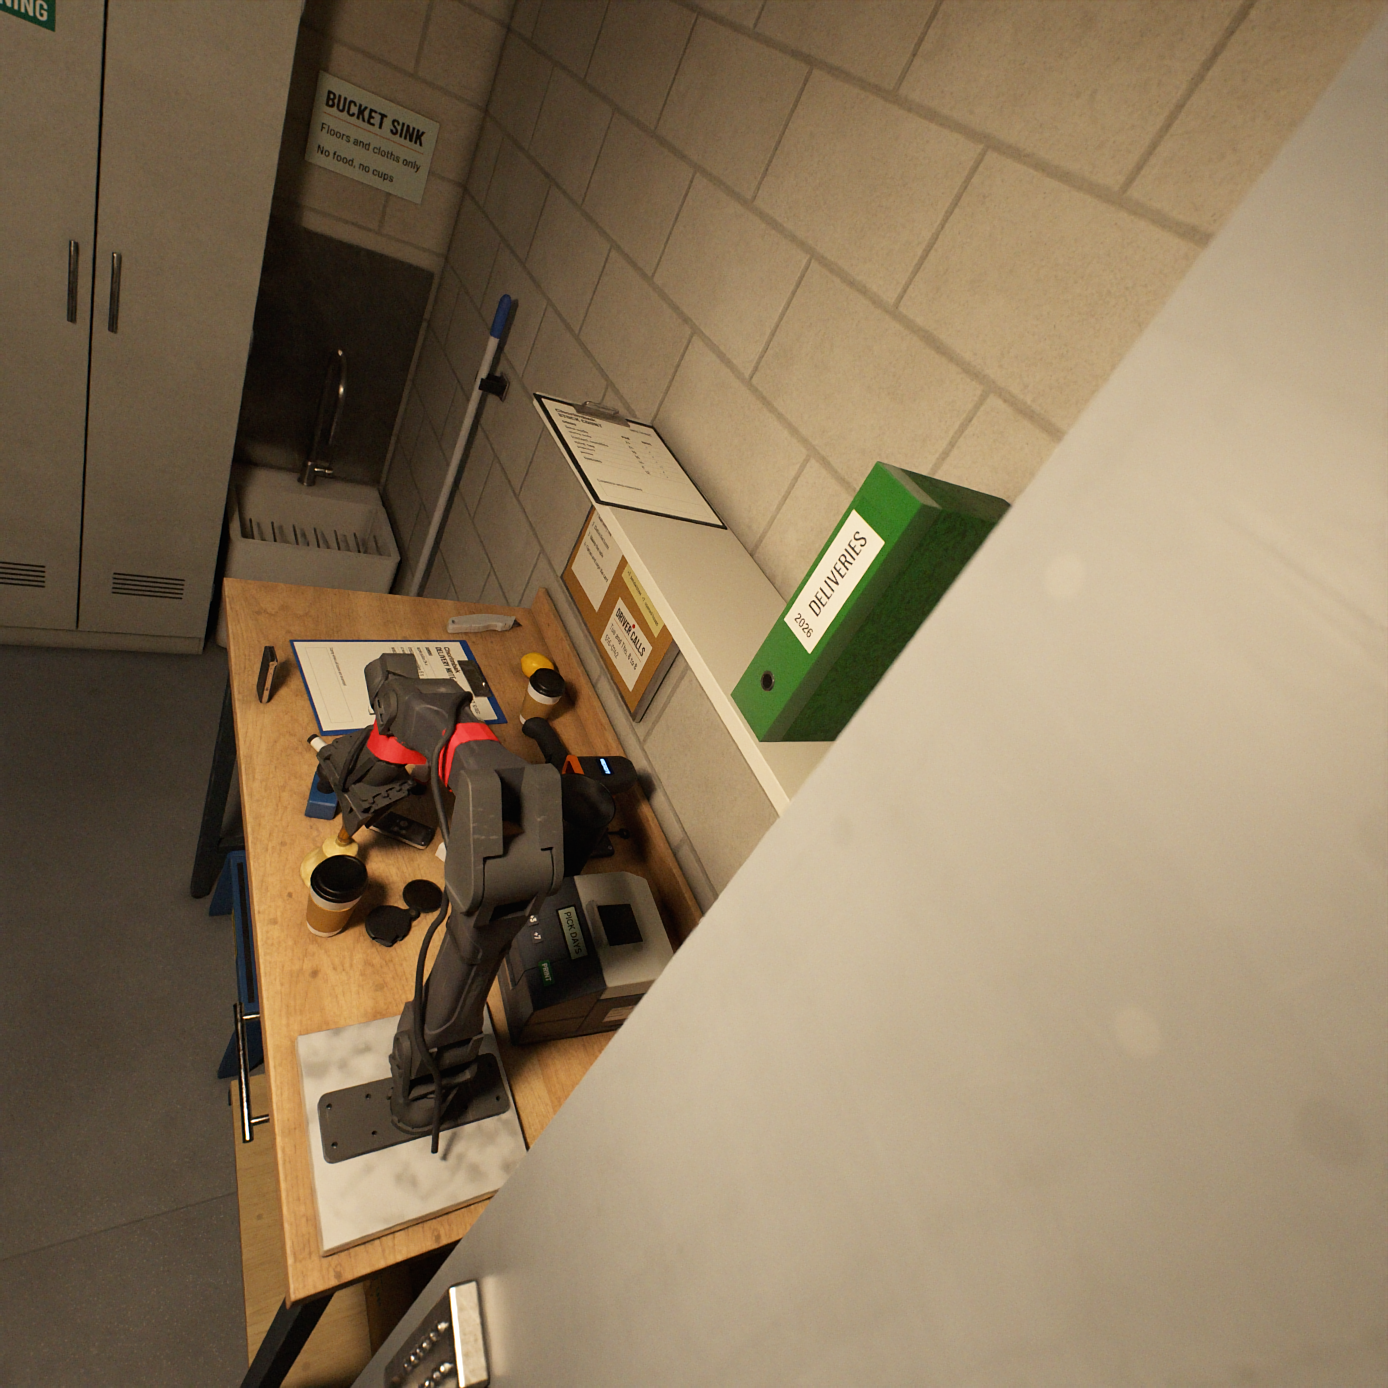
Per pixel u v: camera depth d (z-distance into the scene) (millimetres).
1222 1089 210
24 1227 1379
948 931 287
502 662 1616
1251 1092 204
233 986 1806
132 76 1538
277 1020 946
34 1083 1527
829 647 799
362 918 1085
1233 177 721
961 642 298
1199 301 239
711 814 1276
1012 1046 261
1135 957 232
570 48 1820
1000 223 910
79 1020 1632
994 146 921
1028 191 883
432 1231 859
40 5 1429
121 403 1900
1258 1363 196
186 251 1755
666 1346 399
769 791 835
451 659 1547
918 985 296
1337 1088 190
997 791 277
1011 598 282
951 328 956
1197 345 238
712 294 1341
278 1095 890
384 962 1054
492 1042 1019
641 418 1501
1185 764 227
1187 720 228
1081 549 262
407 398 2681
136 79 1543
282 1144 858
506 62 2124
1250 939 208
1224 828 217
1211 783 221
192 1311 1393
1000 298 905
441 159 2266
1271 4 704
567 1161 509
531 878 739
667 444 1427
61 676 2195
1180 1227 214
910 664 318
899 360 1016
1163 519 240
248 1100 956
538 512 1835
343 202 2239
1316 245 215
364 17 1998
